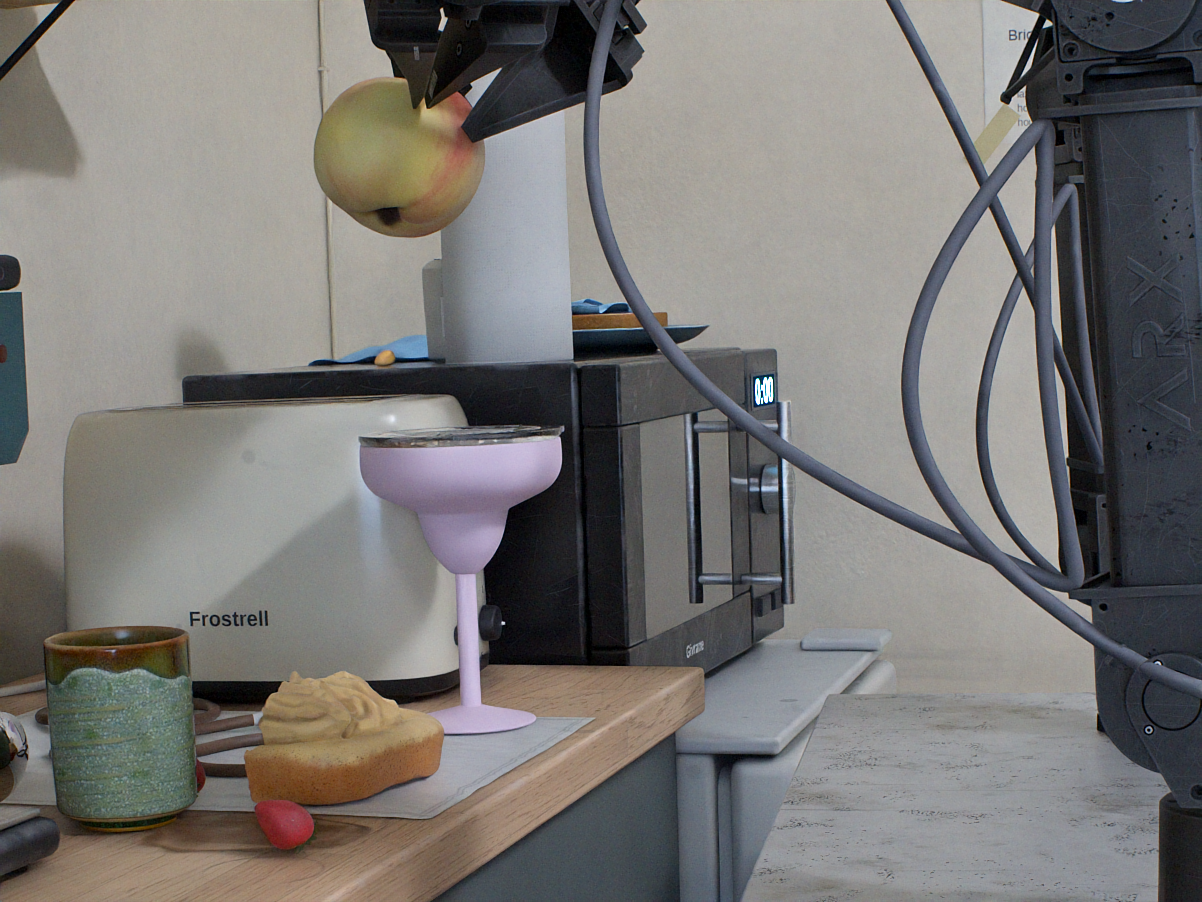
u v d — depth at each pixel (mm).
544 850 1305
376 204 1100
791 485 1878
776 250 2132
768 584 1896
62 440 1784
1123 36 808
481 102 1099
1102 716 859
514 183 1643
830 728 1383
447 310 1684
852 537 2150
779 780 1611
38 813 1048
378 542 1450
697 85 2131
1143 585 851
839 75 2089
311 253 2229
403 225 1121
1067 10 814
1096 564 1284
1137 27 805
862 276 2111
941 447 2113
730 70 2119
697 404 1774
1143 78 847
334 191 1103
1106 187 834
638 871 1488
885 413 2124
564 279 1680
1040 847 1061
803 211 2118
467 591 1365
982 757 1277
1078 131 1246
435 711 1439
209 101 2012
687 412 1750
